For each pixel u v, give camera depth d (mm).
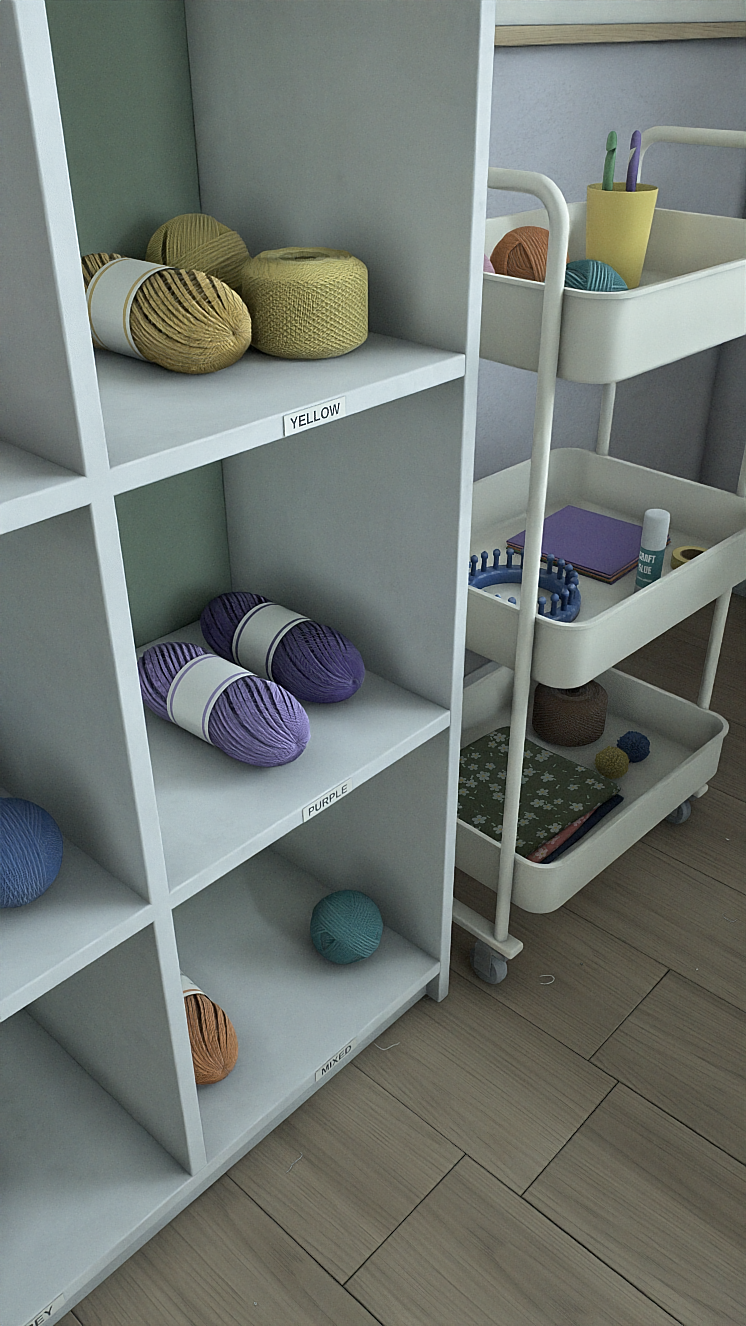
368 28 801
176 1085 926
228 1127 1037
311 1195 1051
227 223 987
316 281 803
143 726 739
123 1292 972
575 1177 1067
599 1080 1164
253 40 881
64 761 818
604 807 1337
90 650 715
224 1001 1169
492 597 1045
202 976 1199
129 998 922
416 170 821
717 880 1432
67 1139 1026
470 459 912
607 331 858
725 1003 1254
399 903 1229
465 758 1398
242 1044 1120
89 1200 973
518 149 1351
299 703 956
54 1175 994
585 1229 1022
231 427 706
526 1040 1210
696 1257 999
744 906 1390
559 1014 1240
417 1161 1082
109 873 842
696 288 918
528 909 1194
